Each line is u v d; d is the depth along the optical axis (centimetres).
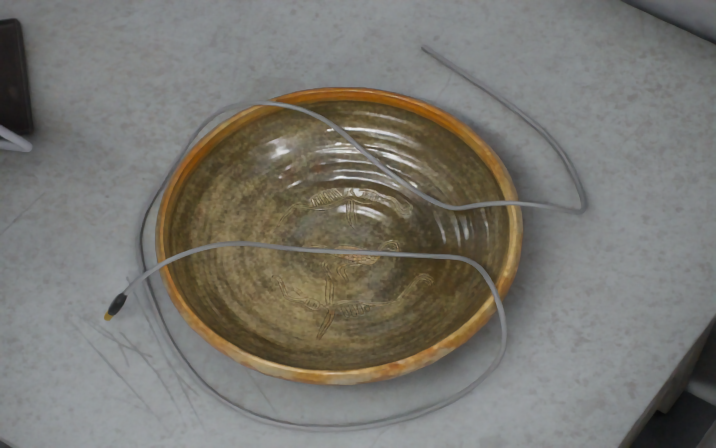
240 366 119.6
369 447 116.7
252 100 128.5
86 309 122.1
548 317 119.9
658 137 125.3
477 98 127.5
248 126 121.1
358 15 131.1
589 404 117.1
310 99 120.9
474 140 118.1
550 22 129.9
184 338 120.7
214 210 121.0
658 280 120.7
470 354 119.1
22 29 132.2
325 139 123.0
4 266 123.8
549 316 120.0
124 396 119.2
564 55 128.6
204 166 120.3
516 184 124.4
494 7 130.7
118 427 118.3
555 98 127.1
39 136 128.1
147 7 132.4
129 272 123.1
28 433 118.4
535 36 129.5
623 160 124.7
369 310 119.0
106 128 128.1
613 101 126.8
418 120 120.9
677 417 198.0
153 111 128.5
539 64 128.4
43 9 132.8
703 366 196.1
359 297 119.6
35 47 131.4
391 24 130.6
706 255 121.3
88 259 123.7
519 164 125.0
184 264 118.0
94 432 118.2
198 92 129.0
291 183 122.8
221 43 130.7
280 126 122.1
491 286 113.1
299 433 117.4
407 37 130.0
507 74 128.2
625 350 118.6
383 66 129.1
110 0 132.8
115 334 121.2
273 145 122.5
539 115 126.6
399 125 121.7
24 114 128.6
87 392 119.4
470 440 116.5
